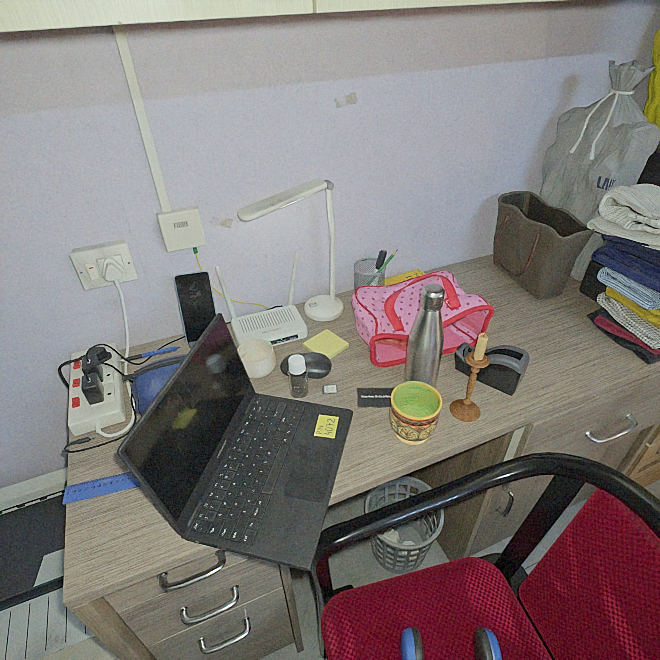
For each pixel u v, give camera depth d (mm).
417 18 894
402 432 790
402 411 849
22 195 803
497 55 1008
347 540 793
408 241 1218
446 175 1142
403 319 975
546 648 846
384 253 1110
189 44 772
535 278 1130
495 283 1227
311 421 847
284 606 994
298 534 677
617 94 1011
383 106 972
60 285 921
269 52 827
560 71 1097
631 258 999
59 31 695
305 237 1084
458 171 1150
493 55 1004
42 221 839
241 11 456
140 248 942
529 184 1273
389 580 908
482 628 776
